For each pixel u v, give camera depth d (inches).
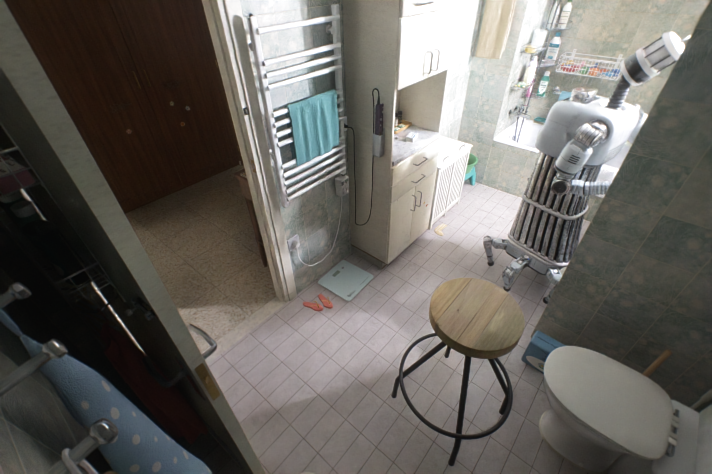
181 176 132.93
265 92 58.80
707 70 44.04
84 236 29.14
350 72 73.78
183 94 121.55
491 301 54.17
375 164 82.50
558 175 72.43
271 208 73.81
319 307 90.80
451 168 109.46
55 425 21.17
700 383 63.94
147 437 21.61
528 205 87.27
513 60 110.39
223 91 132.11
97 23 97.20
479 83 120.42
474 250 108.65
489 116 123.83
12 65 15.74
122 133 112.28
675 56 58.02
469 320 51.42
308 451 65.49
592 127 64.92
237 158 148.58
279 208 75.64
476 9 106.80
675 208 53.10
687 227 53.35
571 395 55.79
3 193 24.96
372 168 82.00
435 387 74.81
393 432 67.94
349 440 66.89
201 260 105.84
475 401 72.50
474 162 130.00
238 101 59.26
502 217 121.89
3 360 21.03
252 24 52.47
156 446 22.23
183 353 30.34
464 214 123.41
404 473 62.71
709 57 43.41
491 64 114.97
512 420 69.61
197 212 125.23
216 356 80.83
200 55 120.69
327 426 68.85
